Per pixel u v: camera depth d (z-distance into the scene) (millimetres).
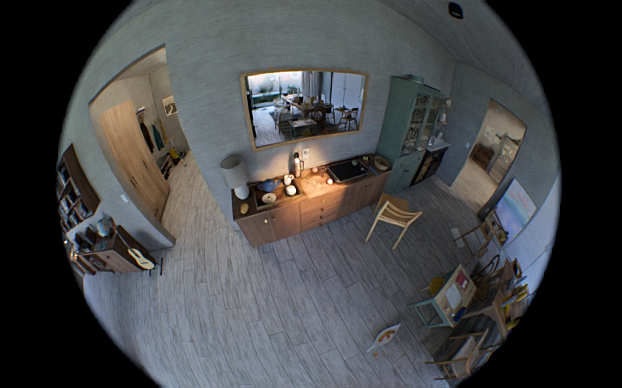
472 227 1861
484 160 3579
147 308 788
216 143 1219
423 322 973
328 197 1650
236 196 1505
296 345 985
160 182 2217
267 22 728
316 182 1672
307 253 1851
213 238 1923
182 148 3853
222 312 1172
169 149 3395
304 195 1532
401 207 1826
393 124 1717
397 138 1730
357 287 1491
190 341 735
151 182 1896
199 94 893
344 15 828
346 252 1851
